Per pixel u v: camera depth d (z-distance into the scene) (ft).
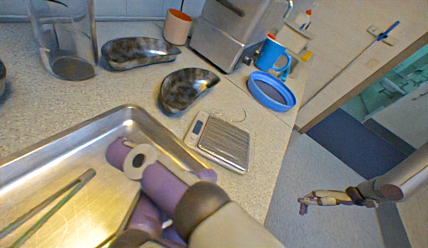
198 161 0.838
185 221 0.189
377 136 11.489
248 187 0.972
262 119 1.505
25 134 0.698
